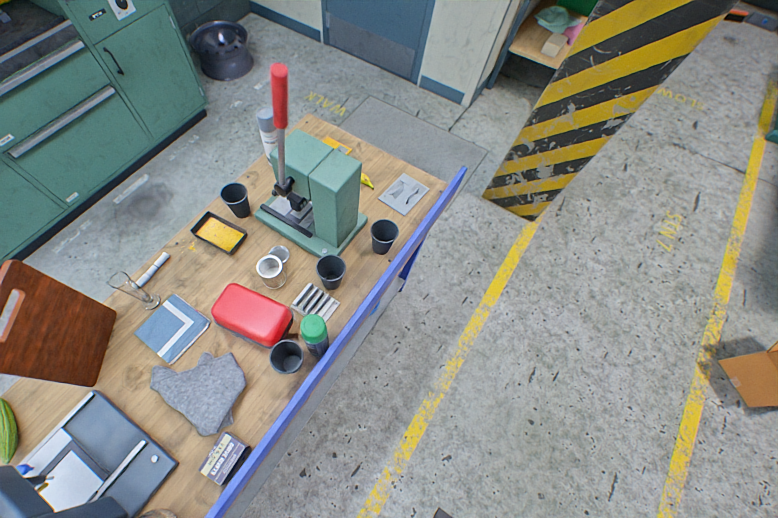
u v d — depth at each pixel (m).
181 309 0.948
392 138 2.467
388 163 1.201
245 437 0.826
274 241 1.060
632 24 1.213
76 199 2.029
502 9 2.006
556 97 1.534
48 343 0.731
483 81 2.564
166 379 0.849
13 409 0.846
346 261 1.034
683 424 1.677
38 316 0.707
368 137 2.468
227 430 0.832
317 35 2.890
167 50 1.999
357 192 0.887
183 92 2.229
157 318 0.936
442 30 2.287
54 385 0.871
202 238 1.030
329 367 0.901
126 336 0.927
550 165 1.798
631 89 1.356
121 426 0.810
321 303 0.923
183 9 2.610
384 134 2.483
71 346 0.794
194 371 0.870
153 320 0.933
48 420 0.836
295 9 2.823
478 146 2.446
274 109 0.586
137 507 0.742
